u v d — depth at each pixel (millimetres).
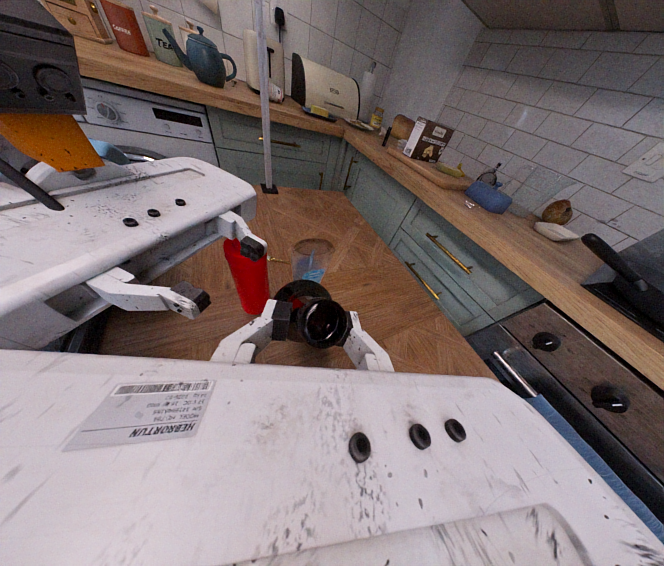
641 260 597
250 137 816
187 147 768
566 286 373
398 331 429
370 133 1045
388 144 960
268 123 540
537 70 709
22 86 80
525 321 434
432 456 51
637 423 325
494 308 520
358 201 998
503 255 449
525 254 431
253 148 845
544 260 439
